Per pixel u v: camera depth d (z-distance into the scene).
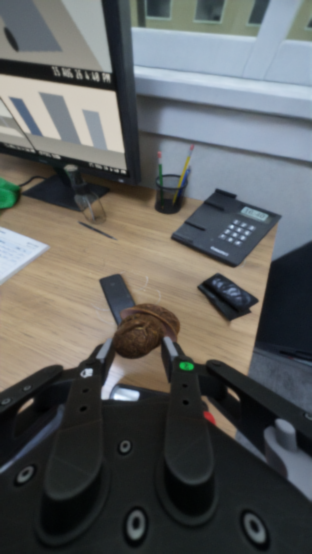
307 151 0.294
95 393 0.058
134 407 0.057
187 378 0.068
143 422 0.051
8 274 0.316
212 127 0.309
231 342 0.274
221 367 0.084
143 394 0.226
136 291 0.318
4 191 0.427
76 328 0.277
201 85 0.254
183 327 0.284
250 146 0.316
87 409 0.051
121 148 0.278
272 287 0.537
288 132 0.279
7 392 0.063
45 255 0.357
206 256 0.373
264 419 0.058
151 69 0.295
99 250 0.370
